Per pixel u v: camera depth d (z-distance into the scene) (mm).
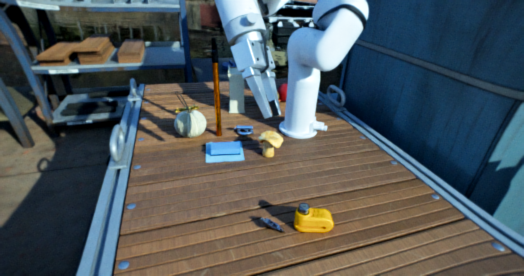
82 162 1731
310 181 681
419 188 677
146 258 477
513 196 902
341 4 674
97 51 1804
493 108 734
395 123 1085
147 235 519
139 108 1011
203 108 1040
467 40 779
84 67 1825
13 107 1714
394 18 1029
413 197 650
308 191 648
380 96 1149
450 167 876
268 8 577
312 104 840
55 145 1886
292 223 560
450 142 867
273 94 547
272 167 725
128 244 500
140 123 911
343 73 1409
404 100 1029
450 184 882
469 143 807
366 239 533
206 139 839
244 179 676
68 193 1481
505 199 898
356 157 787
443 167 901
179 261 475
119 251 486
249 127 864
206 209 584
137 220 550
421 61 937
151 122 921
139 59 1918
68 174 1621
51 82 2229
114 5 1714
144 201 597
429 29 892
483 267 490
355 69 1288
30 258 1147
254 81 493
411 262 493
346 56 1369
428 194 658
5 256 1163
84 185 1543
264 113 511
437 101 896
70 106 2068
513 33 684
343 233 545
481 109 763
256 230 542
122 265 460
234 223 554
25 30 2026
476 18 752
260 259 485
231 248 504
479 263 496
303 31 756
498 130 729
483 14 736
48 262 1129
